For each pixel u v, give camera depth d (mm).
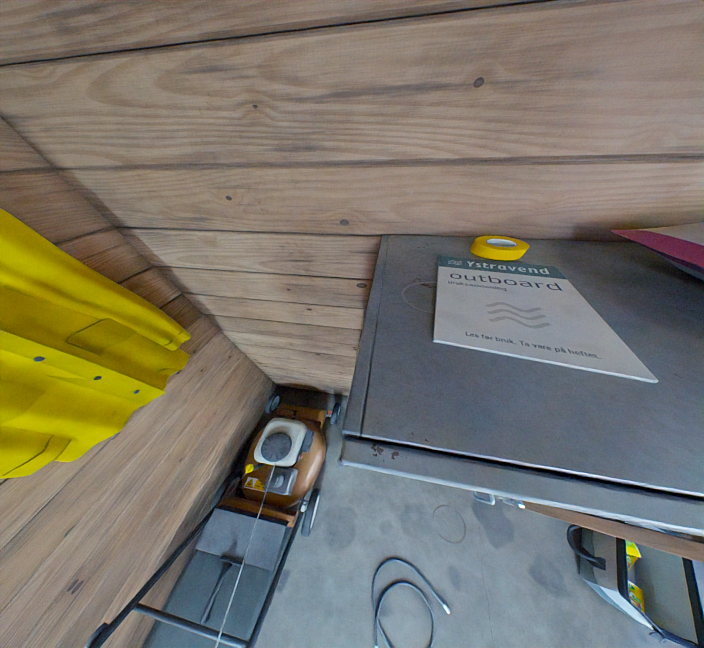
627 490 100
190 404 825
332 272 516
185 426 818
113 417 503
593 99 231
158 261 590
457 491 1118
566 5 190
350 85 251
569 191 303
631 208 308
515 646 769
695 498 456
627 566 789
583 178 288
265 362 1206
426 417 127
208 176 369
